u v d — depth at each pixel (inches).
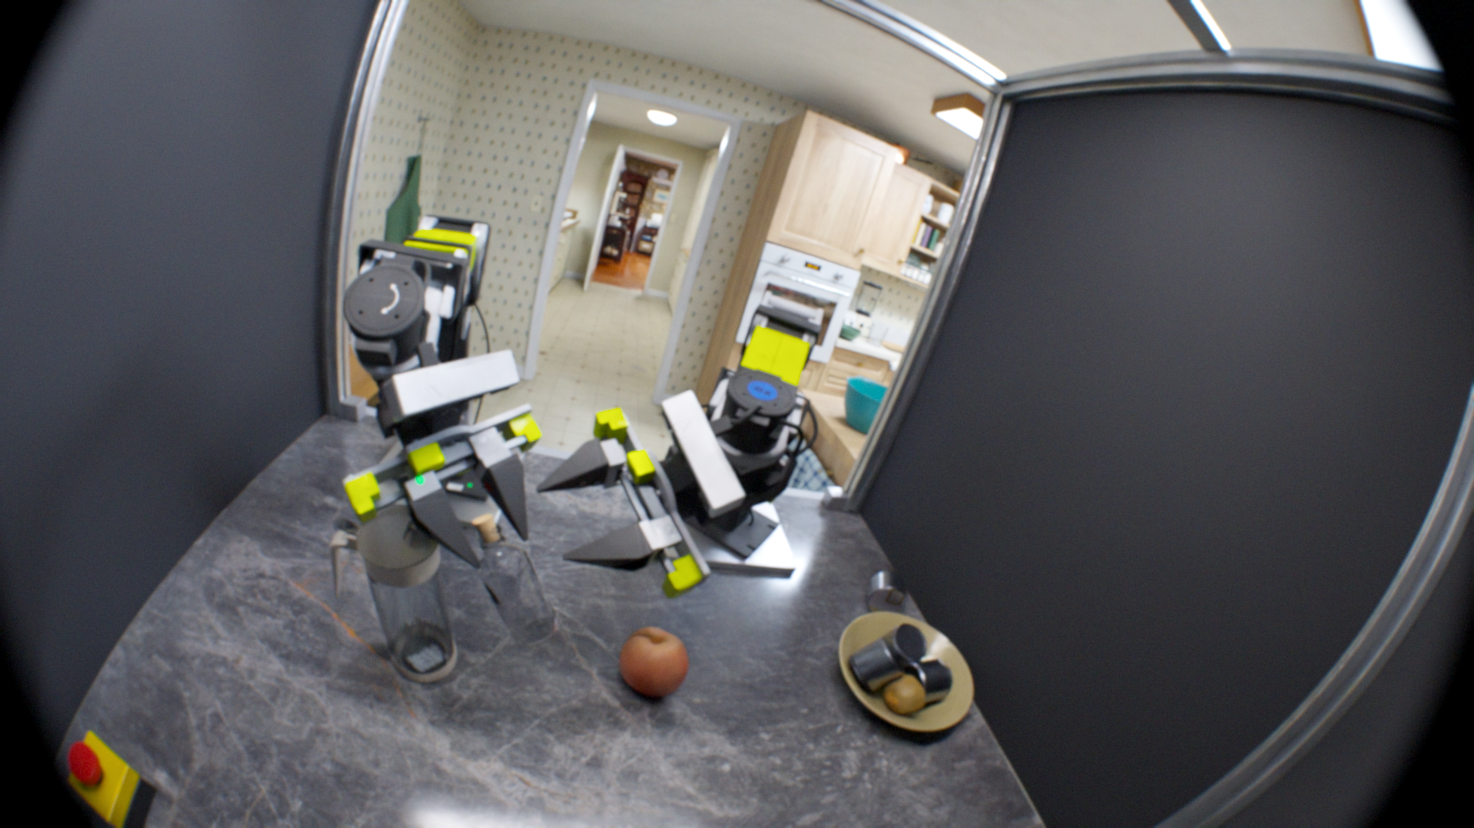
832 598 27.10
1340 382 6.55
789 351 20.89
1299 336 8.44
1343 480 6.01
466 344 21.46
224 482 15.04
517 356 118.85
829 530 34.30
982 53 48.49
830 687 20.42
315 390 24.44
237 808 4.69
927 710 19.16
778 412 13.76
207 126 8.86
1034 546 20.40
